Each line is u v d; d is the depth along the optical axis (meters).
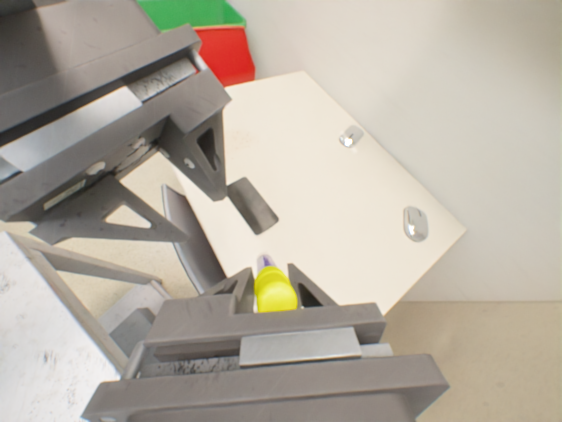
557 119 0.353
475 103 0.431
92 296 0.941
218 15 1.001
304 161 0.562
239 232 0.434
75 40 0.063
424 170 0.578
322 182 0.537
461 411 0.377
